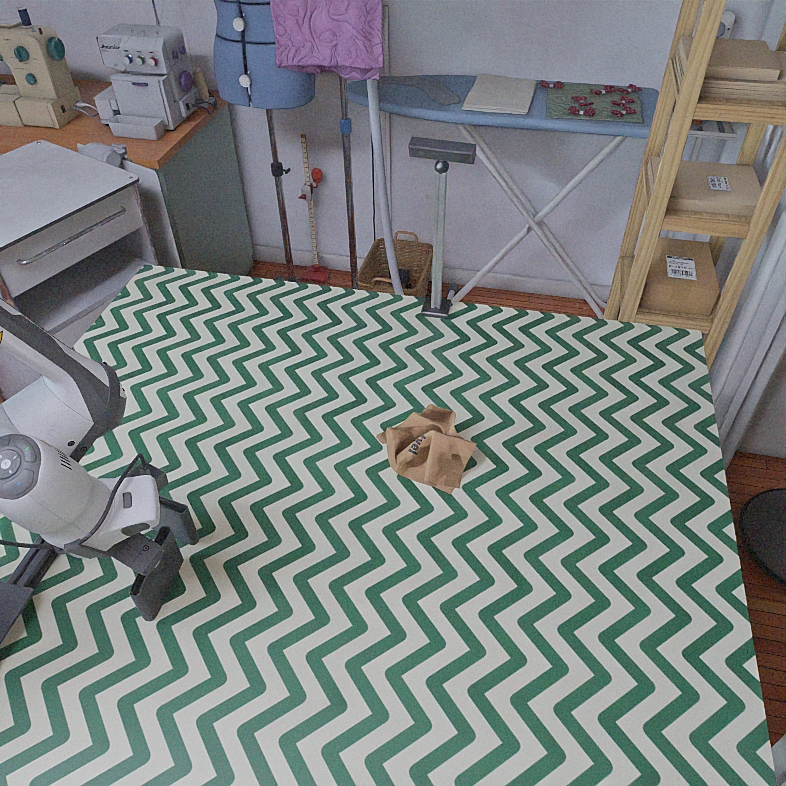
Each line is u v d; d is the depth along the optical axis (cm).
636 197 198.2
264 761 85.8
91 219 174.5
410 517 112.5
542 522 111.4
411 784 83.7
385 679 93.1
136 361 141.9
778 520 194.7
